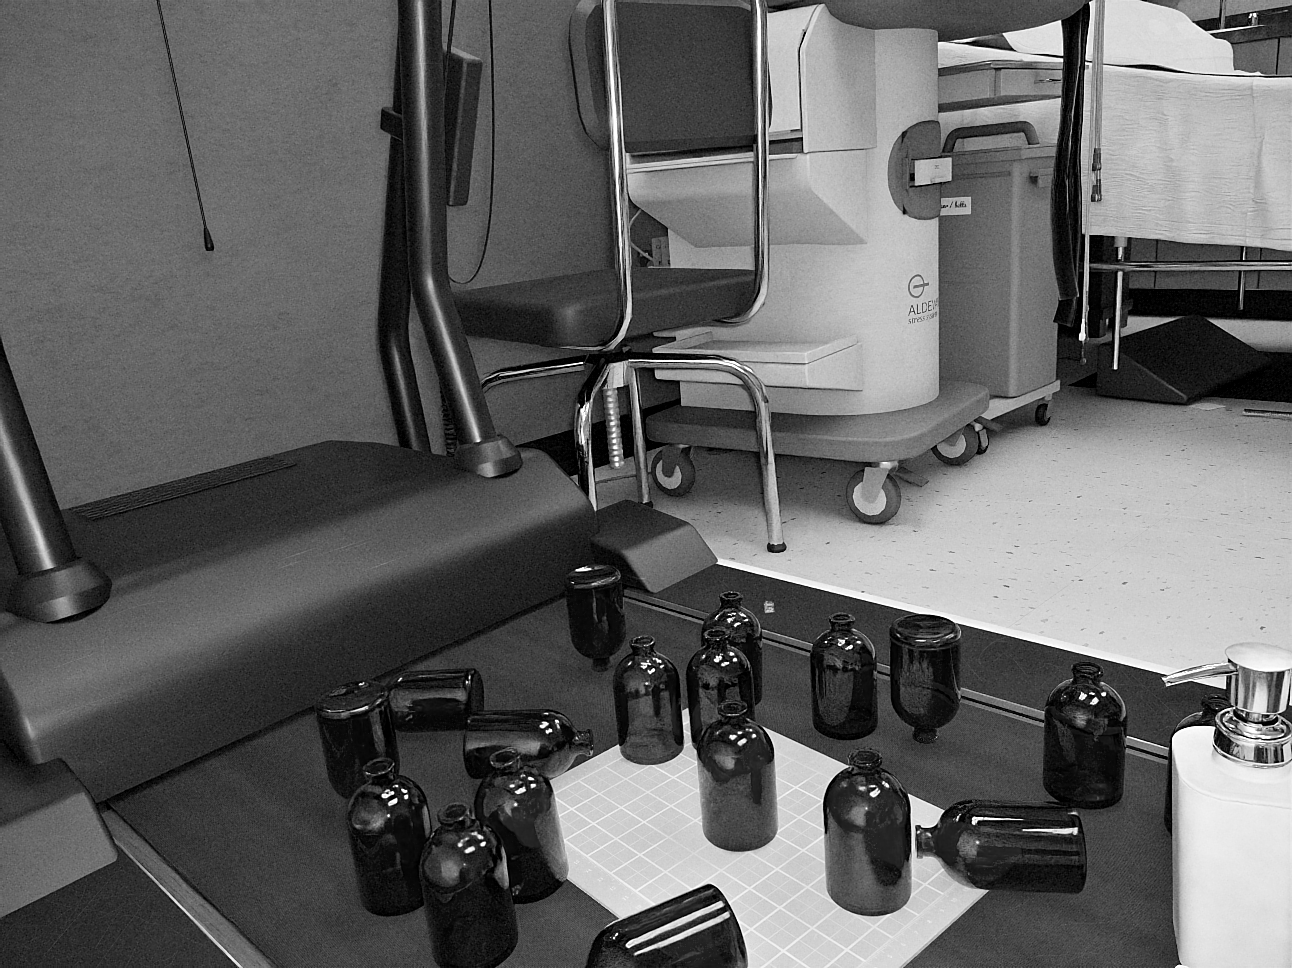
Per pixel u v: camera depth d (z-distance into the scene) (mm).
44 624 809
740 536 1761
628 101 1276
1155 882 612
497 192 1992
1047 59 2244
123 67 1510
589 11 1229
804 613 1014
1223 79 2006
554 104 2054
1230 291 3403
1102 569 1493
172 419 1635
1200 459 1958
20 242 1454
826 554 1645
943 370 2243
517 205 2029
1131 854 638
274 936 632
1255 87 1961
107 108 1504
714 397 1994
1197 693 806
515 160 2010
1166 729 761
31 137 1444
